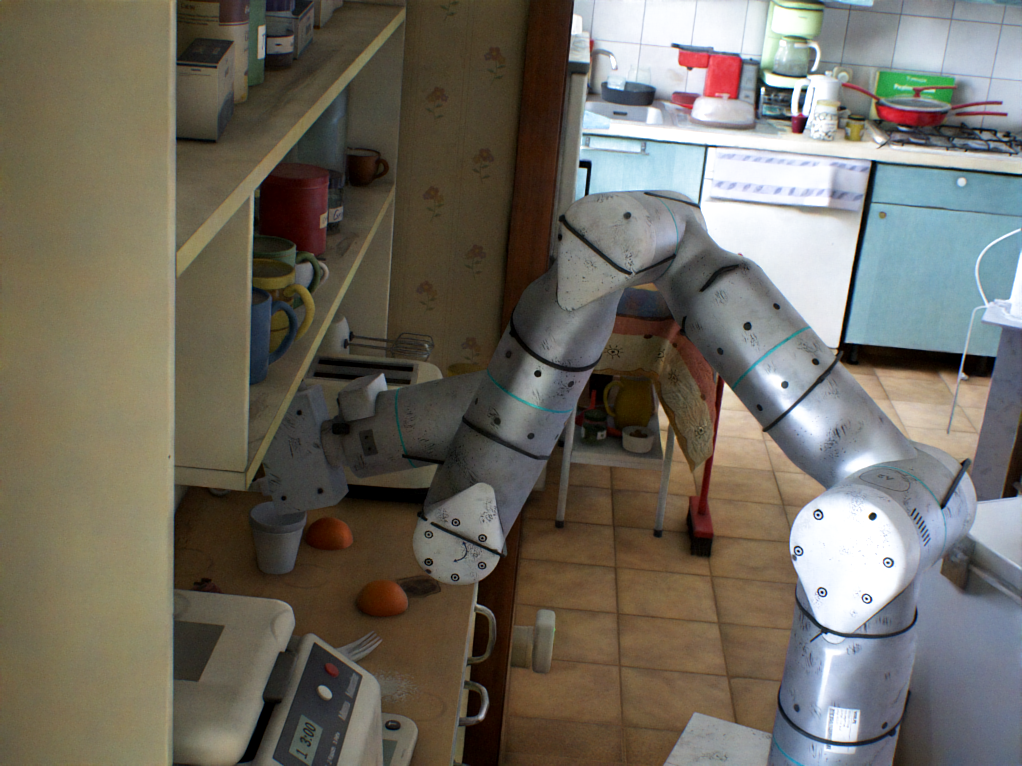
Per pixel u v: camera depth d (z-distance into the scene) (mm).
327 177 2158
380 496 2395
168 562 1174
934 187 5601
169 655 1208
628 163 5602
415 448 1765
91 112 1046
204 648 1391
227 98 1512
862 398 1534
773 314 1547
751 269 1569
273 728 1343
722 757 1751
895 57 6012
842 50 6008
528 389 1611
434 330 2804
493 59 2620
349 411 1764
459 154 2682
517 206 2699
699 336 1574
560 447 4895
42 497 1155
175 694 1317
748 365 1544
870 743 1512
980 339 5811
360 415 1763
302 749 1341
